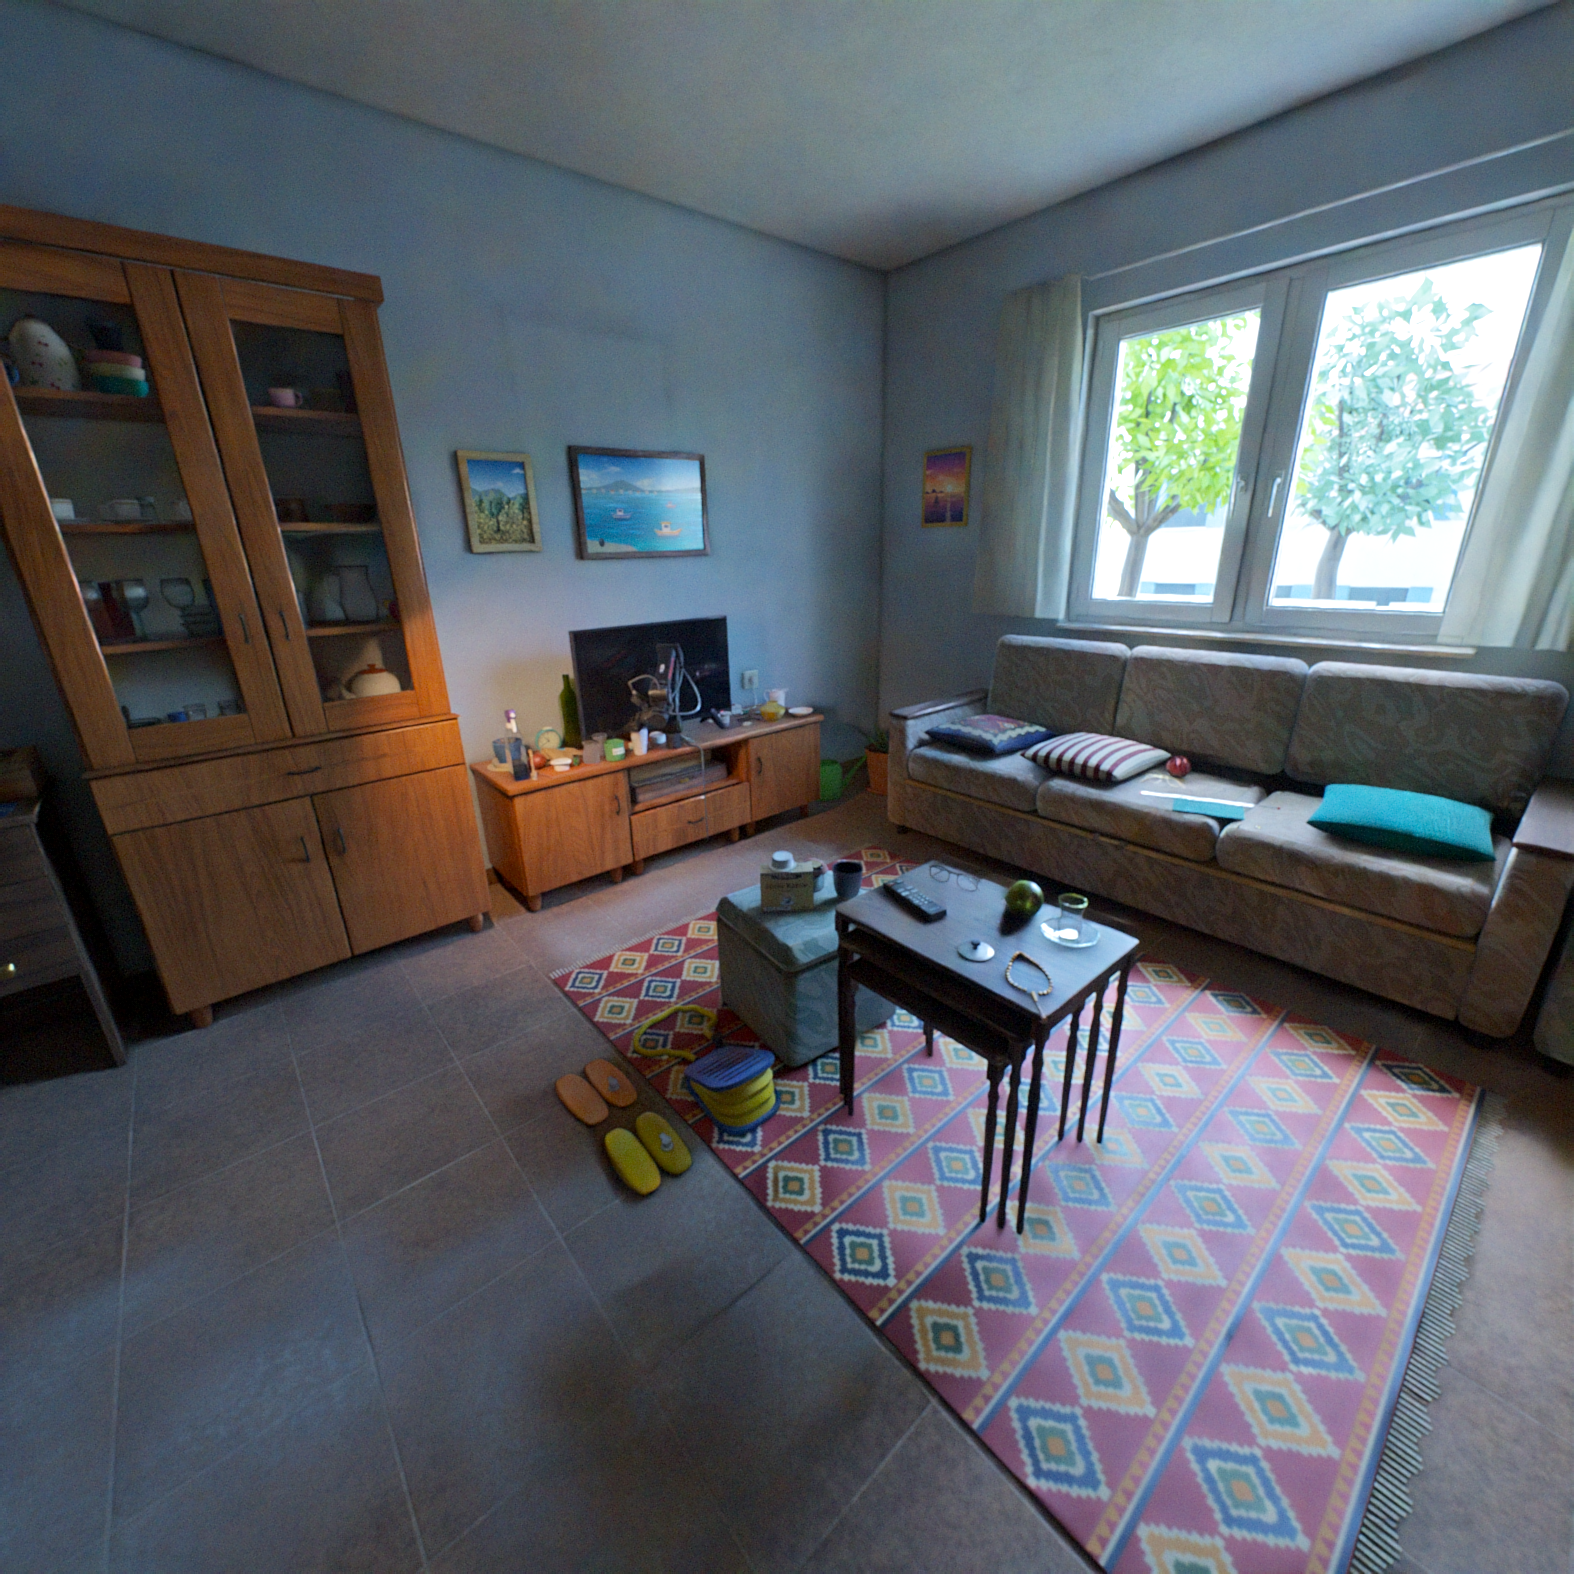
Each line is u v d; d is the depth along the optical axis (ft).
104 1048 6.433
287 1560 3.111
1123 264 8.757
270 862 6.539
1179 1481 3.272
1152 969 7.125
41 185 5.610
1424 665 7.468
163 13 5.572
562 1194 4.841
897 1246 4.400
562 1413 3.612
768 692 11.779
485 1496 3.303
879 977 4.863
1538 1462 3.316
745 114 7.094
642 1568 3.055
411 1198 4.844
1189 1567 2.999
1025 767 8.976
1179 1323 3.926
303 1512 3.266
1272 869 6.720
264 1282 4.310
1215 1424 3.477
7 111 5.421
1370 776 7.473
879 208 9.176
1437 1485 3.246
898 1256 4.338
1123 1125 5.253
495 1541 3.151
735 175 8.256
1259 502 8.449
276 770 6.406
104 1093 5.886
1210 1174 4.832
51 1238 4.631
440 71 6.333
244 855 6.395
